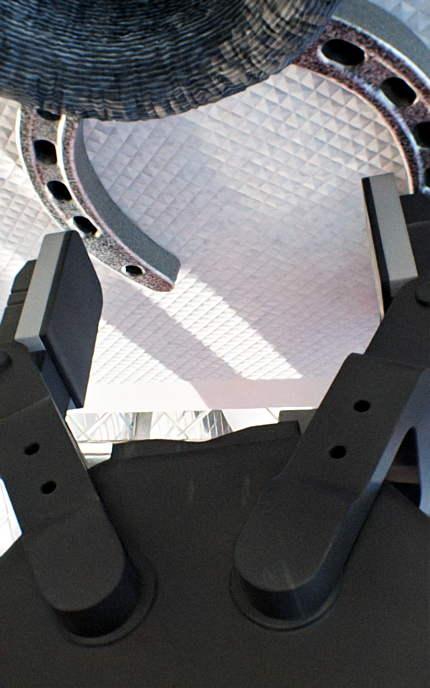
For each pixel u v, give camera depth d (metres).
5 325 0.170
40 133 0.212
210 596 0.111
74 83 0.103
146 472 0.129
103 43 0.102
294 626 0.104
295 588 0.100
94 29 0.103
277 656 0.103
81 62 0.102
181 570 0.115
